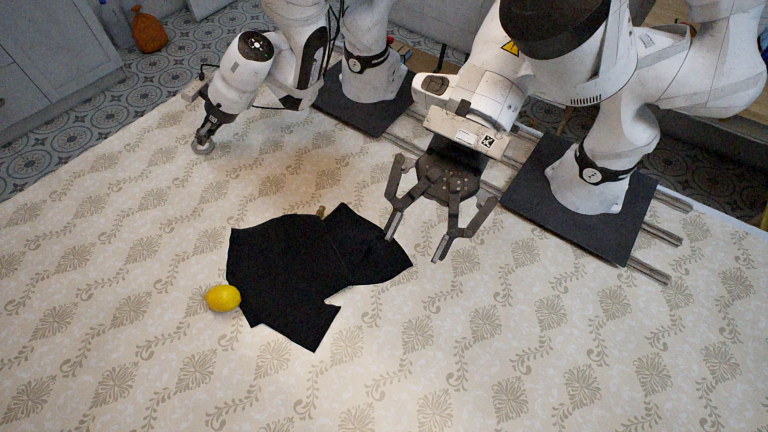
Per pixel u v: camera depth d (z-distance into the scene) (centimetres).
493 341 75.7
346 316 78.0
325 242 82.7
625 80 40.4
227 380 70.9
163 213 91.3
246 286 80.4
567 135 221.1
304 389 70.2
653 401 70.2
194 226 89.4
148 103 230.2
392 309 79.0
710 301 81.2
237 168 99.5
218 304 74.3
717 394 71.1
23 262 83.6
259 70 76.4
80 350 73.5
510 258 86.1
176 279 81.9
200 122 108.8
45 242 86.4
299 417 67.7
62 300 79.0
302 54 71.9
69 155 206.1
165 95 234.6
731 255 87.5
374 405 68.9
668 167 208.5
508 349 74.9
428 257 85.8
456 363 73.2
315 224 82.5
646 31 63.6
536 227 90.8
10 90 197.5
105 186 95.5
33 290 80.1
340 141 105.6
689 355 74.9
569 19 31.9
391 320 77.7
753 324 78.6
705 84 61.0
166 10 281.3
